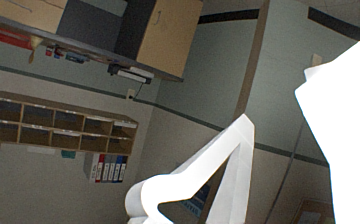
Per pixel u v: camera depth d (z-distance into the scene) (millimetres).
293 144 1109
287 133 1108
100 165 1616
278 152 1116
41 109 1417
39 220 1547
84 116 1427
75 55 1325
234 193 84
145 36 1245
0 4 707
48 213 1597
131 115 2027
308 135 1101
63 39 905
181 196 71
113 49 1638
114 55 1125
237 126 104
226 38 1574
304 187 1116
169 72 1436
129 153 1782
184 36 1444
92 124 1763
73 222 1793
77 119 1593
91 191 1887
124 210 2217
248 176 93
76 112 1375
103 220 2045
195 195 1523
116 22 1587
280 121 1107
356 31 1046
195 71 1781
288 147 1111
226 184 93
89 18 1424
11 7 729
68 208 1735
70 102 1589
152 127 2123
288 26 1077
